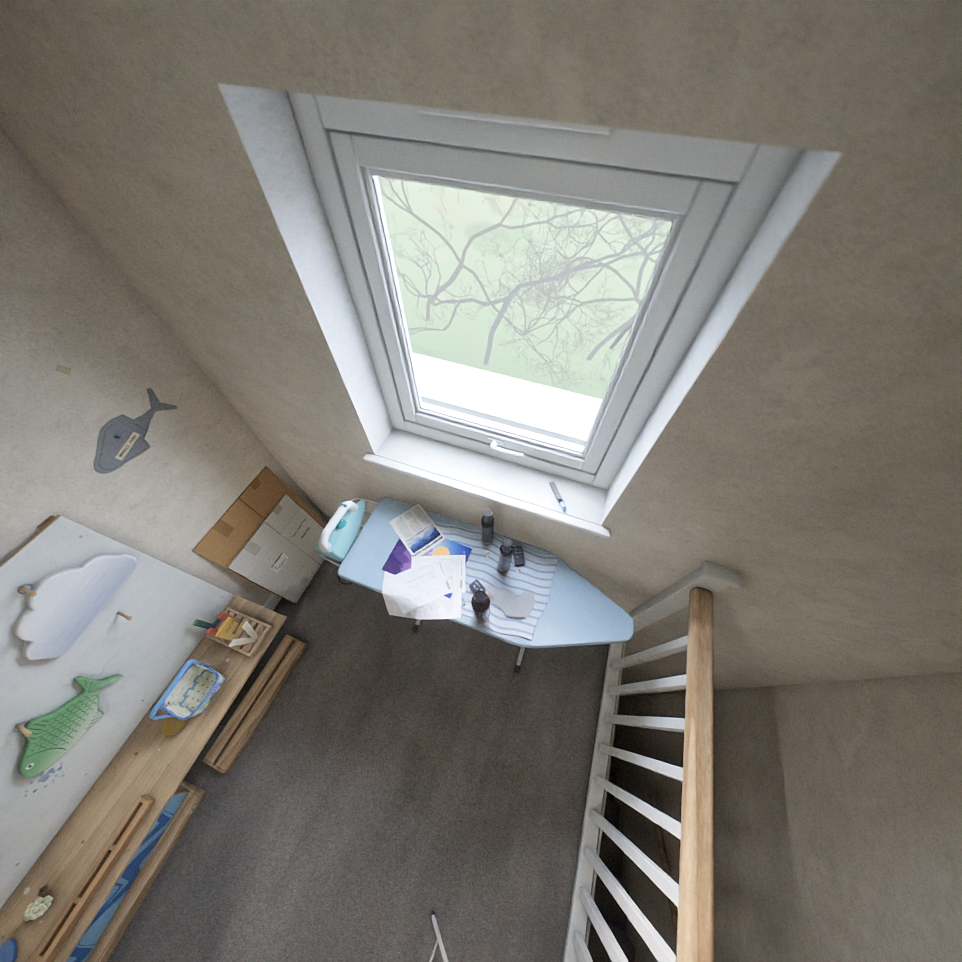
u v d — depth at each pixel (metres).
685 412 0.750
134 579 1.279
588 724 1.809
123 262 0.985
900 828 1.223
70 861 1.241
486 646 2.006
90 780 1.340
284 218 0.735
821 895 1.403
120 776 1.369
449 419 1.321
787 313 0.546
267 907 1.450
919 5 0.322
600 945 2.446
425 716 1.819
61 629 1.089
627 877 2.822
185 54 0.545
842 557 0.941
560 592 1.313
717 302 0.689
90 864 1.238
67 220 0.898
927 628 1.061
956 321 0.486
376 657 1.967
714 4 0.357
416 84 0.482
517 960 1.383
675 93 0.411
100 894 1.199
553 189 0.650
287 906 1.453
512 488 1.304
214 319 1.049
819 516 0.853
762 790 1.821
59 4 0.549
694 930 0.800
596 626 1.248
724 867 1.912
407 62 0.467
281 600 2.131
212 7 0.490
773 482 0.819
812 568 1.021
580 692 1.887
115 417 1.112
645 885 2.557
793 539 0.950
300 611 2.098
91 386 1.036
